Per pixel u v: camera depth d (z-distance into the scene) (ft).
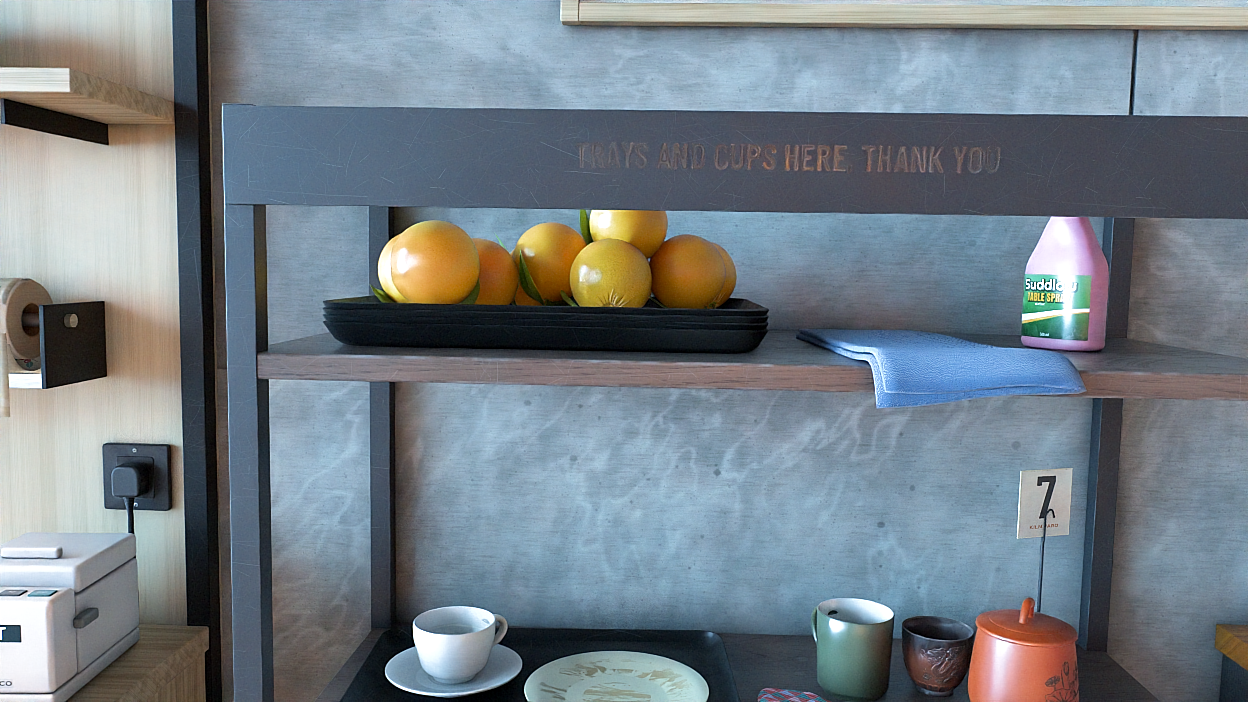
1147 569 4.016
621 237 3.222
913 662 3.510
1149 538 4.004
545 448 4.074
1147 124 2.516
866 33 3.869
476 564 4.132
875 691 3.457
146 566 4.173
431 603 4.156
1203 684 4.050
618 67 3.920
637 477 4.070
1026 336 3.310
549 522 4.103
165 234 4.039
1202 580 4.011
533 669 3.666
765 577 4.086
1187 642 4.037
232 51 3.978
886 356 2.568
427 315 2.874
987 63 3.860
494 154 2.592
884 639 3.446
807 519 4.056
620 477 4.072
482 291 3.088
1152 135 2.518
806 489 4.045
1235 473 3.966
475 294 3.016
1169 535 4.000
